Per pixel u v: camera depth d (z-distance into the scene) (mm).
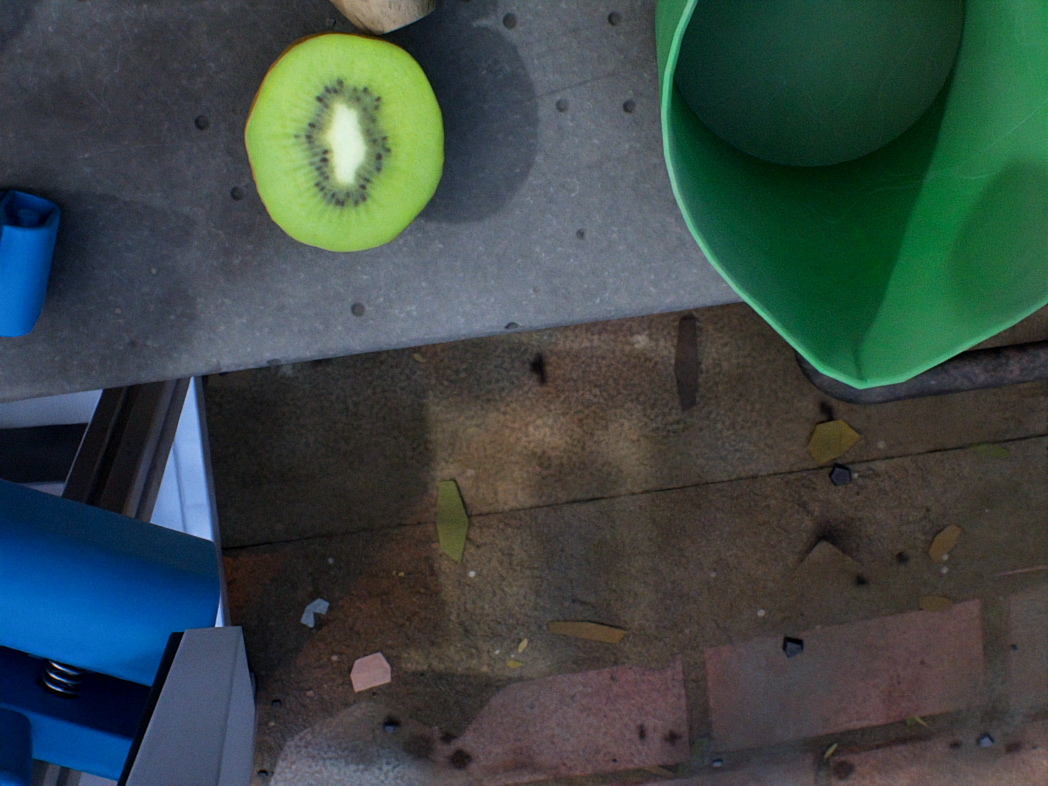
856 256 504
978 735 1629
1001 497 1549
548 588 1550
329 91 505
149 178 547
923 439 1526
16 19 528
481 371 1482
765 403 1506
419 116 513
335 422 1489
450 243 559
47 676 235
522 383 1487
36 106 537
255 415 1483
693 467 1521
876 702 1612
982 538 1562
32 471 1238
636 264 565
